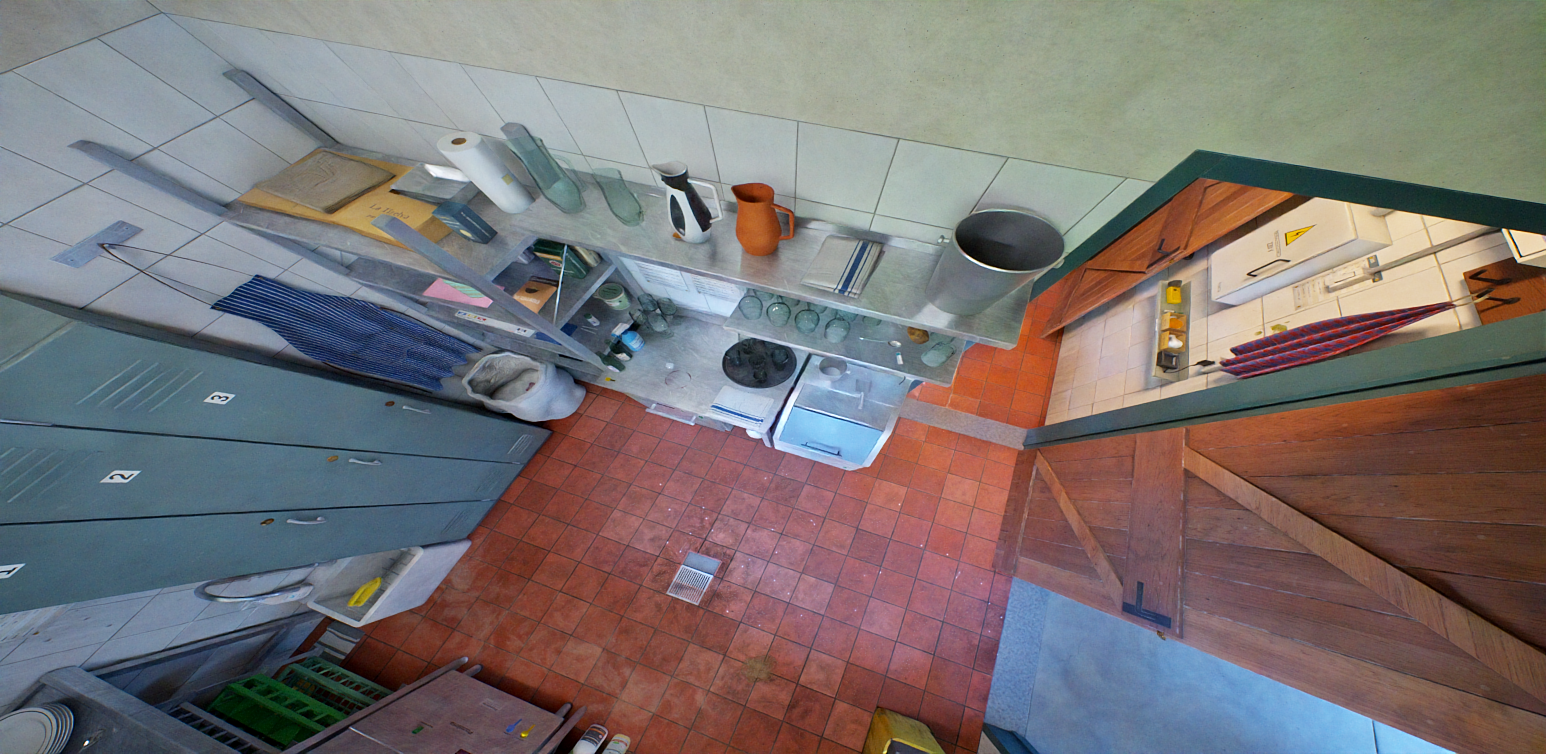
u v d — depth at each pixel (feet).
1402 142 1.608
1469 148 1.564
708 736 5.915
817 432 5.610
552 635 6.521
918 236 2.960
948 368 3.794
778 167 2.723
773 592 6.780
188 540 3.600
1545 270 2.799
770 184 2.902
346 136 4.073
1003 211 2.337
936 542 7.122
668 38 2.098
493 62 2.600
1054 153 2.071
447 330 6.392
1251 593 3.269
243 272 4.091
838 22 1.796
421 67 2.827
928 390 8.527
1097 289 7.802
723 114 2.446
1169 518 4.179
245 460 3.717
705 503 7.477
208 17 3.000
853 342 3.942
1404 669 2.393
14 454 2.604
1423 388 2.945
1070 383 7.937
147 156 3.309
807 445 5.783
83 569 3.105
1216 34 1.469
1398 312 3.315
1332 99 1.546
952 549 7.066
